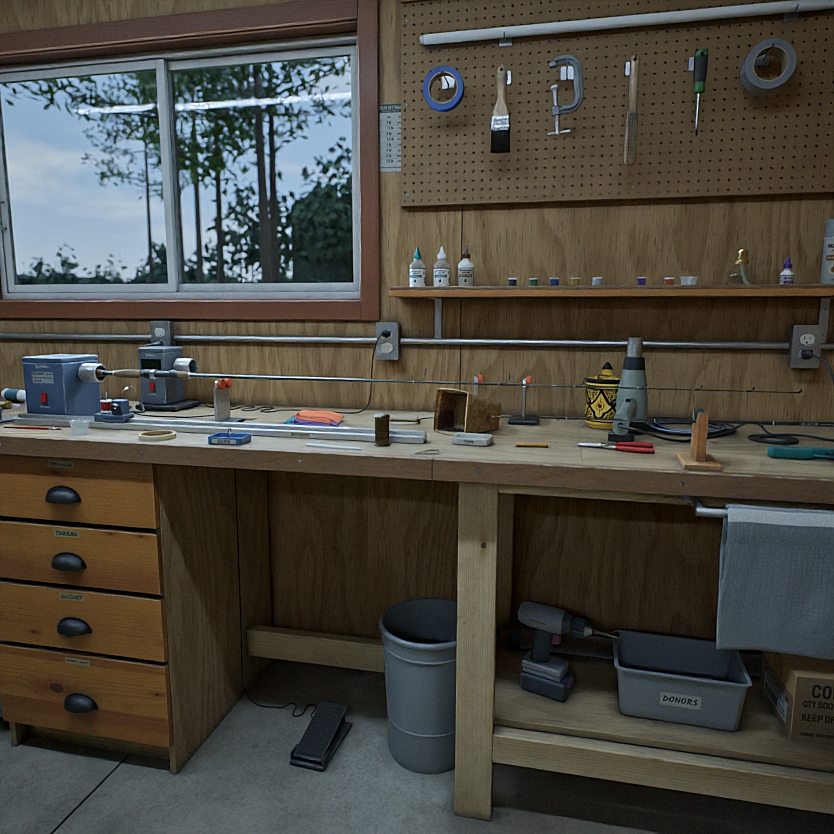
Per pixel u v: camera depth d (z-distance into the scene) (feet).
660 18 5.426
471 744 4.964
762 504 4.239
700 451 4.194
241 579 6.537
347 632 7.167
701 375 5.960
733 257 5.754
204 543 5.828
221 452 4.798
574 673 5.650
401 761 5.629
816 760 4.558
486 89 5.917
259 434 5.234
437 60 5.973
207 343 7.014
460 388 6.474
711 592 6.234
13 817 5.057
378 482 6.819
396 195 6.327
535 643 5.354
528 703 5.213
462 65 5.932
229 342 6.955
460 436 5.090
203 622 5.860
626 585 6.405
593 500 6.350
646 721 4.988
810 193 5.531
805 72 5.351
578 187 5.870
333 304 6.587
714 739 4.779
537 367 6.276
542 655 5.330
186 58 6.877
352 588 7.072
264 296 6.997
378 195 6.324
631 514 6.290
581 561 6.468
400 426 5.705
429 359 6.500
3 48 6.971
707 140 5.584
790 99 5.403
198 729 5.843
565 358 6.205
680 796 5.301
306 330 6.741
